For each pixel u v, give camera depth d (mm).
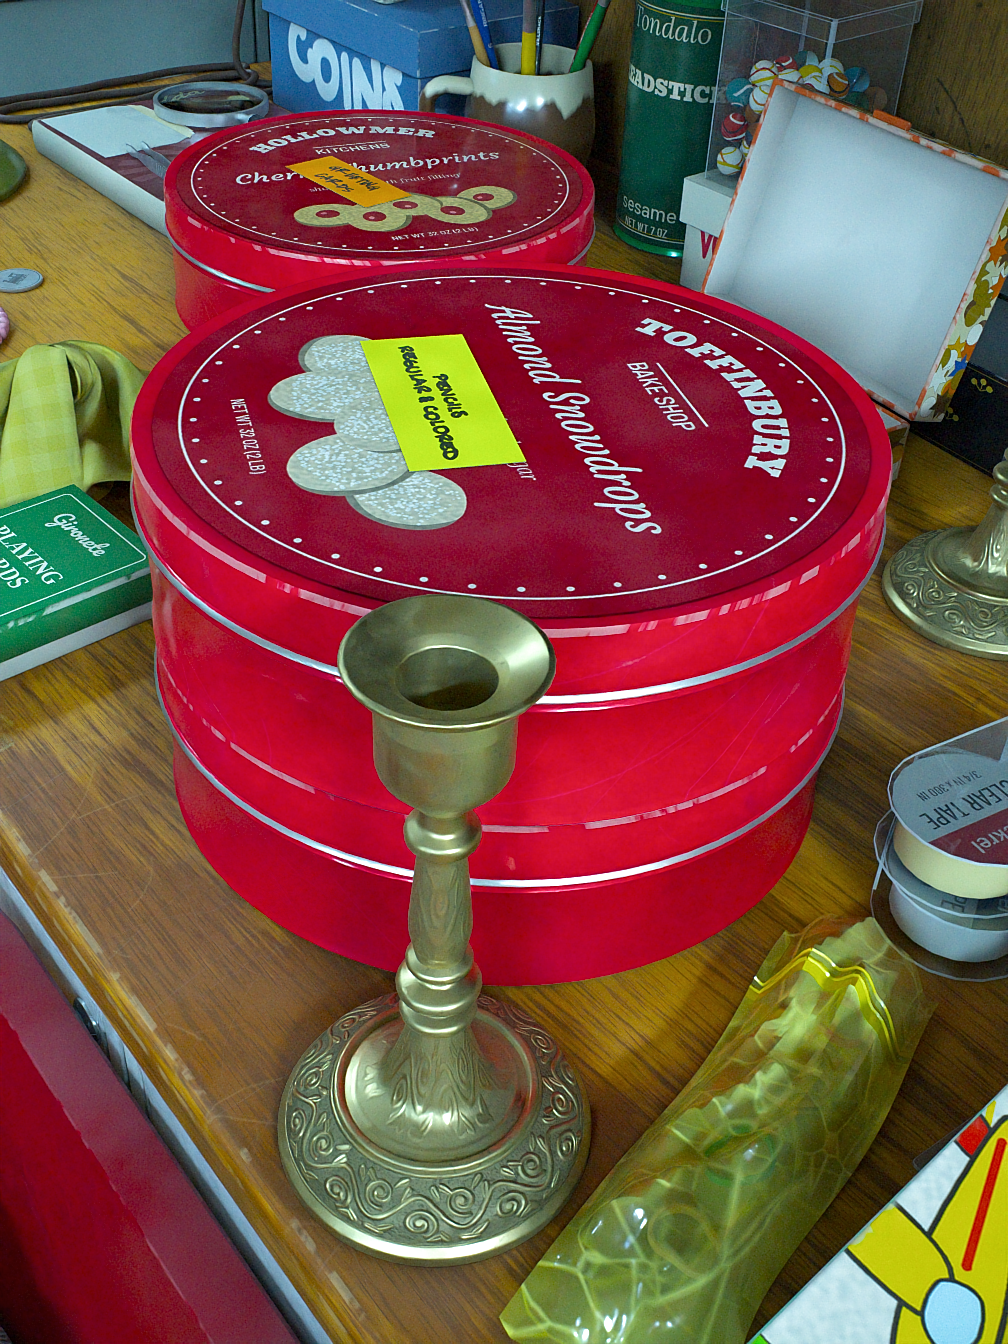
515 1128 405
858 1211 412
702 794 437
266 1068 441
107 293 865
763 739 442
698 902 474
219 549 404
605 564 408
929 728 581
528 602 392
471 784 327
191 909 490
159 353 807
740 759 440
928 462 749
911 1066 452
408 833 353
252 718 434
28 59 1184
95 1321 711
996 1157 354
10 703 569
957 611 621
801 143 781
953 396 741
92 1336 726
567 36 1051
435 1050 395
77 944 479
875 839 530
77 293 863
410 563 404
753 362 511
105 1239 651
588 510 430
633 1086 442
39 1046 671
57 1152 676
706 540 420
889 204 739
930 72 849
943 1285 328
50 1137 679
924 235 724
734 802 450
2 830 517
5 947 716
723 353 515
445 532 417
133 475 451
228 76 1177
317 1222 403
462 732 309
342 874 454
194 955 474
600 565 407
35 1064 664
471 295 544
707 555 413
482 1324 382
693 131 893
